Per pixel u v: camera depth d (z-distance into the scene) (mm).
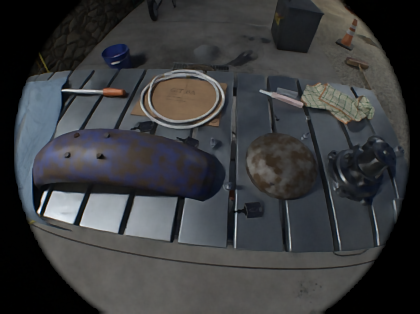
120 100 479
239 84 516
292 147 342
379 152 274
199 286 854
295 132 422
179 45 2129
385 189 340
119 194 337
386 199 327
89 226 302
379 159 269
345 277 844
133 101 476
